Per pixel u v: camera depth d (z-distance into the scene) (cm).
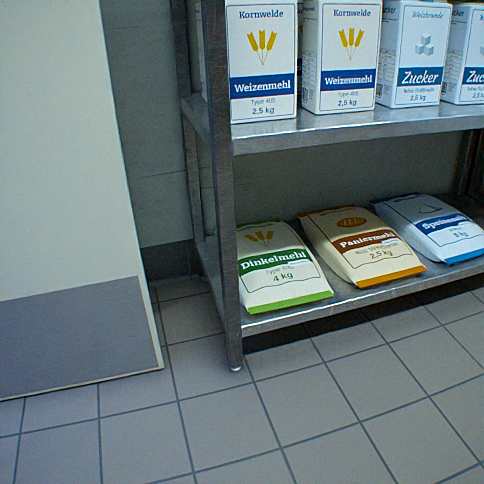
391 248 113.6
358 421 91.5
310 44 81.3
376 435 87.9
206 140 80.8
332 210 133.9
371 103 88.1
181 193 126.2
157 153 117.7
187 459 85.0
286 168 132.5
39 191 74.6
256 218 138.7
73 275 85.5
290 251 112.5
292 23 74.1
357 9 76.5
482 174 160.4
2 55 61.3
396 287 108.3
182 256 137.5
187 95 107.5
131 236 85.2
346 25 77.5
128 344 99.1
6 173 70.9
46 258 81.7
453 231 119.3
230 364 103.5
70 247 82.2
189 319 124.3
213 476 81.4
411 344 111.3
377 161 141.6
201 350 113.2
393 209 133.9
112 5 94.7
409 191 152.8
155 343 101.6
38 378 96.3
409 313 122.3
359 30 78.7
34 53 62.8
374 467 81.3
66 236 80.7
